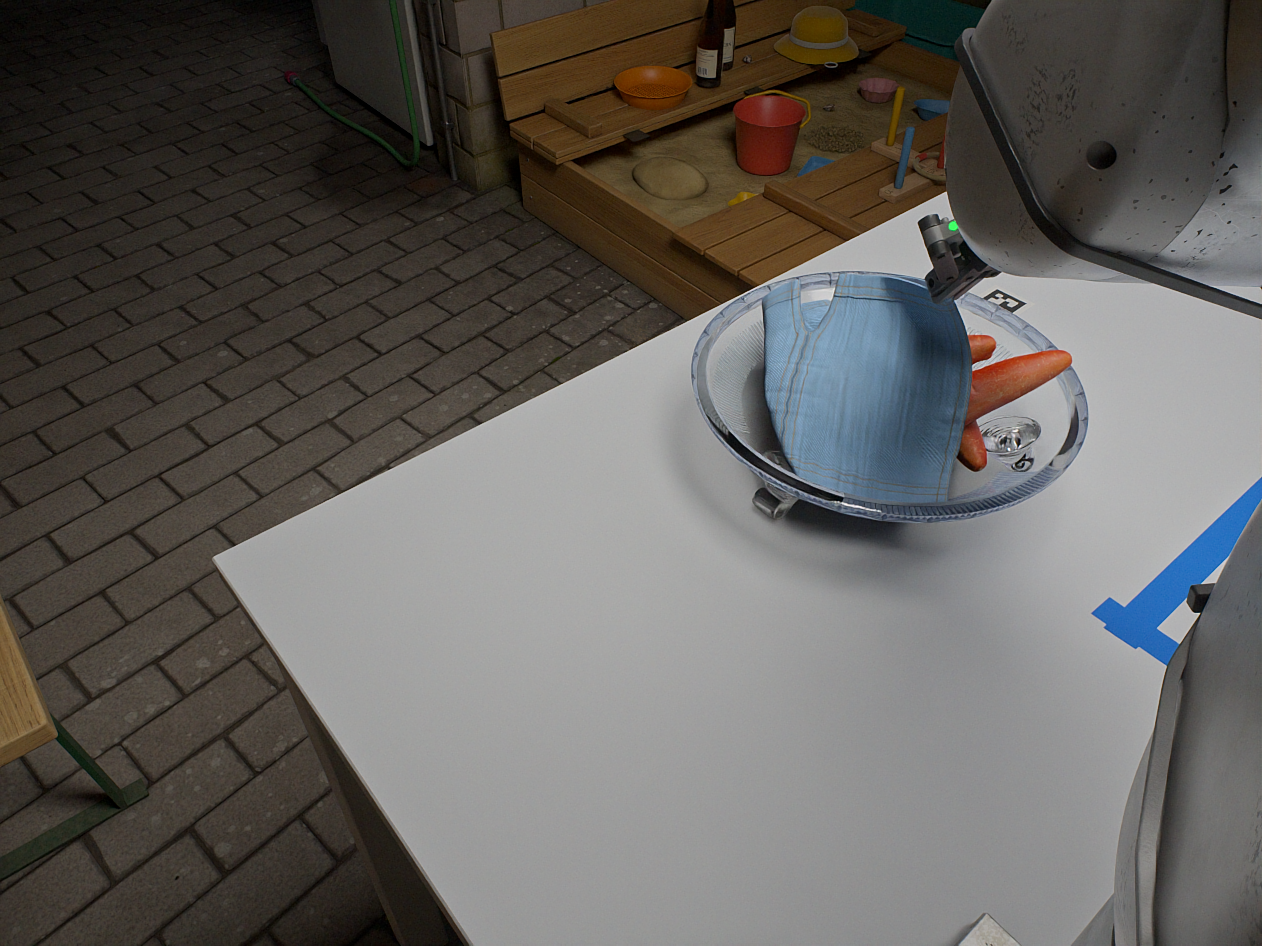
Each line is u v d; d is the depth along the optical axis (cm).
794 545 68.6
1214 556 68.0
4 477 174.6
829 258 96.6
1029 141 28.5
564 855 52.2
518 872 51.6
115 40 324.9
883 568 67.1
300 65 312.4
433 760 56.3
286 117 284.3
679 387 81.6
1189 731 17.9
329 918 118.9
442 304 215.2
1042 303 90.8
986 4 353.9
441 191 253.1
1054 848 52.8
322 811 128.7
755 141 228.0
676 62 253.5
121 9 345.6
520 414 78.9
